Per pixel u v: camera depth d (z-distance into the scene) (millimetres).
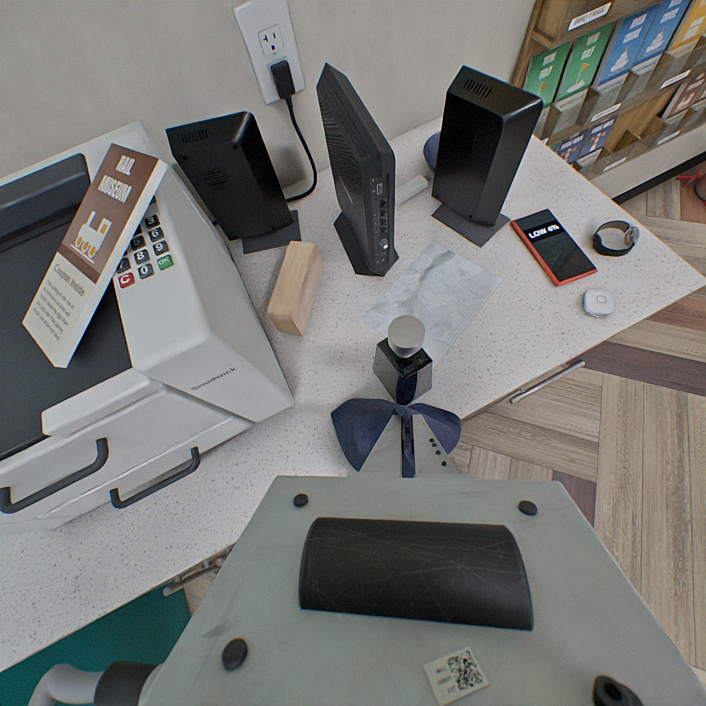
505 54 681
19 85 410
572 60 740
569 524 109
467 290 552
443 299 551
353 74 578
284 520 122
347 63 559
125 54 430
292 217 652
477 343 515
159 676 78
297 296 503
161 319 271
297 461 477
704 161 1700
